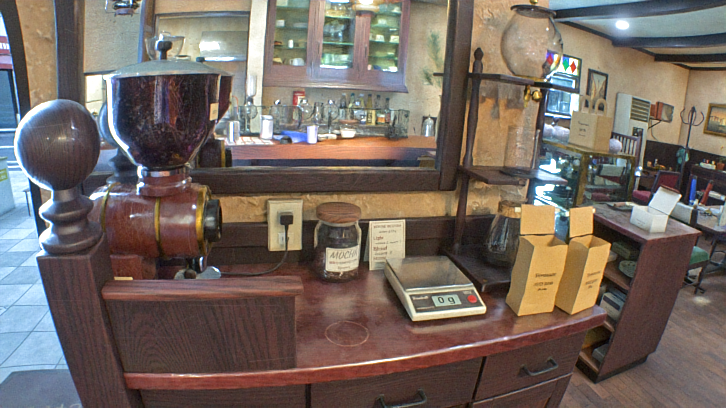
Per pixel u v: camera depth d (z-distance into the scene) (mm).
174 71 445
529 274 715
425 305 723
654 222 1595
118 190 528
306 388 632
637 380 1799
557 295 779
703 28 3530
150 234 523
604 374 1813
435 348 640
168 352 503
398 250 926
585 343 1986
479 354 664
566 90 798
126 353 485
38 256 394
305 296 776
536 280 723
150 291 465
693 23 3424
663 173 4206
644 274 1609
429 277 800
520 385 767
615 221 1742
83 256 414
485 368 713
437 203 985
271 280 528
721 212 2778
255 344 537
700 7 2641
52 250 394
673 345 2085
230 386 545
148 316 480
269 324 533
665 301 1769
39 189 698
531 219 751
